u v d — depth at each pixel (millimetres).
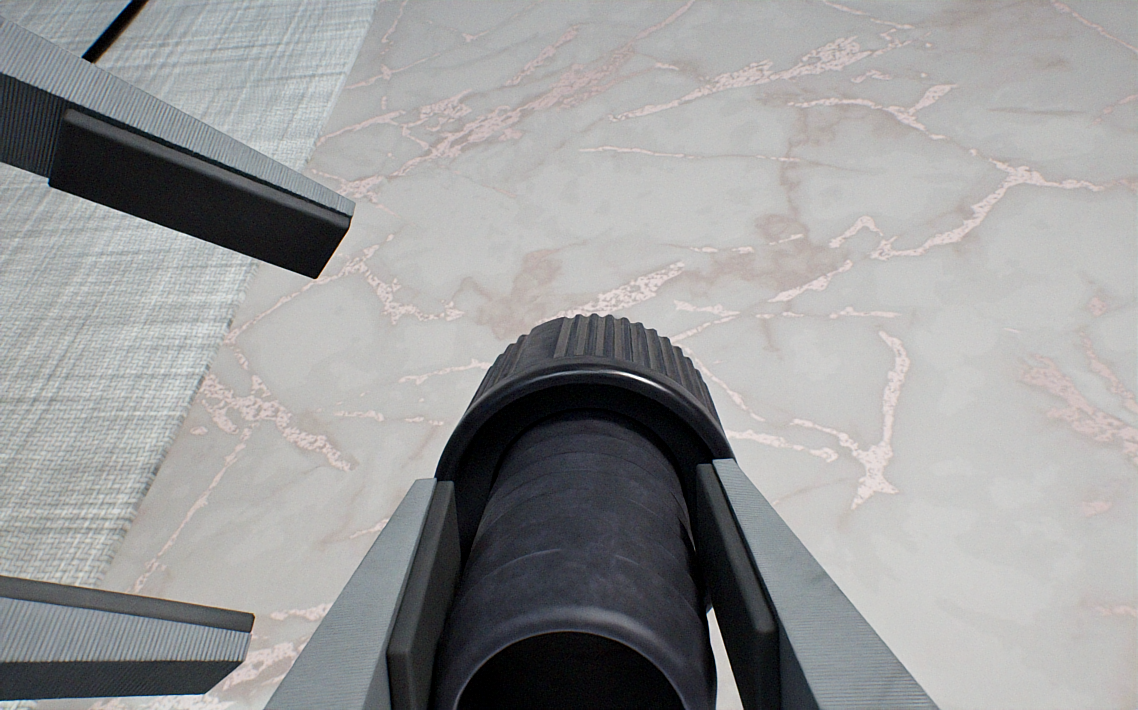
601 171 300
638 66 331
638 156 301
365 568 87
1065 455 206
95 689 89
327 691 70
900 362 230
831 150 282
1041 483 204
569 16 361
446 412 252
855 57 306
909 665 187
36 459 273
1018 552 196
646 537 91
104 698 223
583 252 279
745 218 272
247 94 374
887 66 300
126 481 260
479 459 126
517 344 143
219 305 298
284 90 370
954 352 228
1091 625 185
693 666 80
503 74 348
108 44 420
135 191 113
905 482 210
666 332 252
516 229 292
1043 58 285
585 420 120
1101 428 209
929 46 301
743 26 331
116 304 309
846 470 215
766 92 306
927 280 243
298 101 363
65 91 105
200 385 279
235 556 239
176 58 403
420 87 354
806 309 246
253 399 272
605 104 322
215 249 317
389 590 83
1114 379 215
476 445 125
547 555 85
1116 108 266
